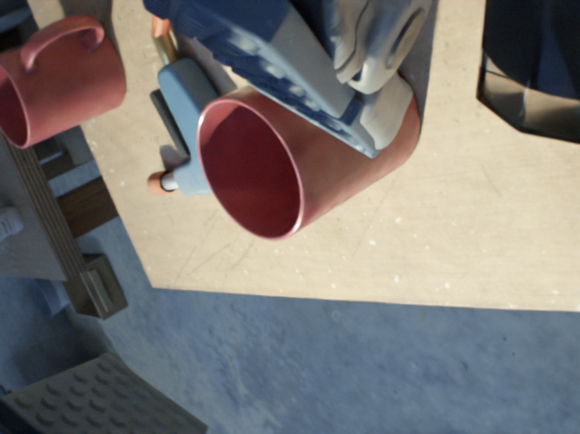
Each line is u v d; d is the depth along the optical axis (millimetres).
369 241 481
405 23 79
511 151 369
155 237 702
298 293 568
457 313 1742
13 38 2294
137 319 3210
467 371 1807
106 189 1029
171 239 680
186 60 522
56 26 535
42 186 937
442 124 394
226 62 93
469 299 438
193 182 555
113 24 587
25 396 102
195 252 658
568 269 375
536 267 390
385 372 2058
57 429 100
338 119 88
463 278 434
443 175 410
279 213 406
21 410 99
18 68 549
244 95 353
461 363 1808
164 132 604
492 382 1759
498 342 1685
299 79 61
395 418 2126
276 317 2347
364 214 473
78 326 3884
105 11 588
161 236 692
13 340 3733
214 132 396
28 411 100
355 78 81
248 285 617
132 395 122
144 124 622
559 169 353
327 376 2288
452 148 396
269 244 566
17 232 1022
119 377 124
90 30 582
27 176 925
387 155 389
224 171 408
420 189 427
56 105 568
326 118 90
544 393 1647
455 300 447
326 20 60
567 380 1578
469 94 372
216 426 3124
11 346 3723
